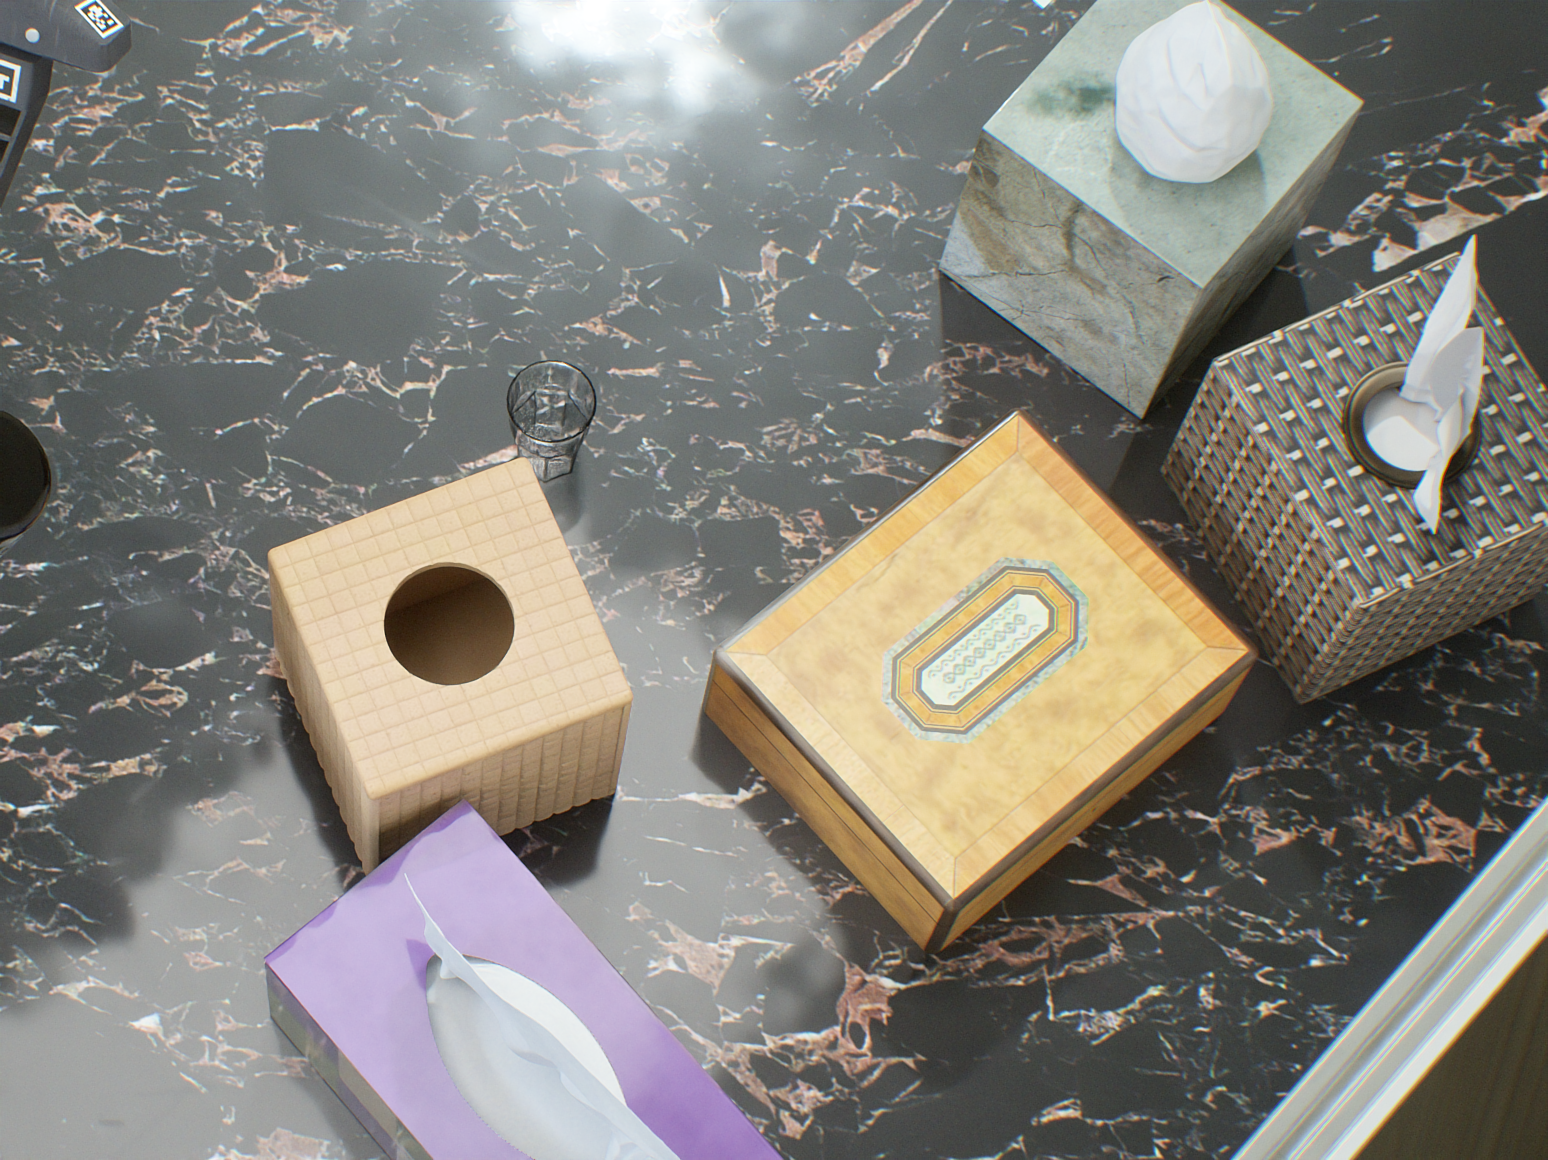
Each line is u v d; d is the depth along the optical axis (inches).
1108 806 72.68
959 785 69.89
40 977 71.62
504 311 76.62
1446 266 71.30
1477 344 67.64
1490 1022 102.65
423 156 77.86
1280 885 72.38
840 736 70.22
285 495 75.16
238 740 73.33
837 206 77.49
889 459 75.49
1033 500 71.92
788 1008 71.47
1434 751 73.36
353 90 78.40
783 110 78.28
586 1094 64.28
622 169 77.77
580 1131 67.24
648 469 75.39
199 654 73.96
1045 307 75.01
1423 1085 102.02
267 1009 71.42
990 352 76.34
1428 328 69.75
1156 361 73.52
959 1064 71.10
